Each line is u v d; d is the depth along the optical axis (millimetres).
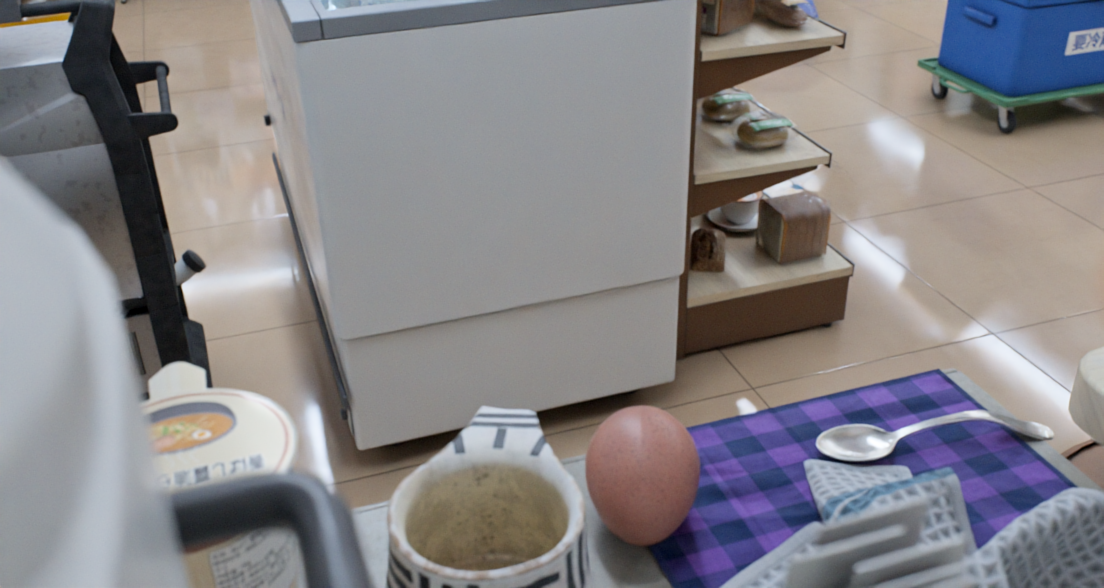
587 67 1737
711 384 2215
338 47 1590
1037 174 3087
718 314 2272
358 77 1622
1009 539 460
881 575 231
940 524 507
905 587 226
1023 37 3214
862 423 624
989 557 452
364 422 1938
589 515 563
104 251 1791
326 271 1781
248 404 471
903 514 246
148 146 2024
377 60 1619
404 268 1803
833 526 240
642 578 523
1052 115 3487
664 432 528
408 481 468
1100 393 566
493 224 1819
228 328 2455
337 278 1774
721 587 511
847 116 3523
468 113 1708
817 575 235
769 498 570
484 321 1919
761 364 2275
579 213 1864
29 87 1652
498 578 418
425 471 476
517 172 1787
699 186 2114
